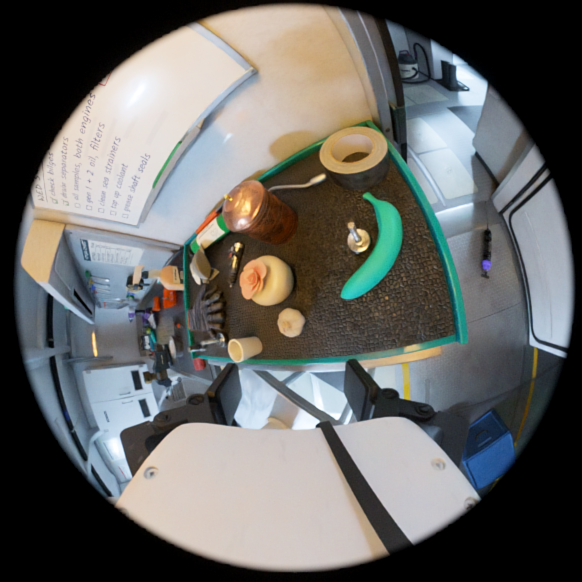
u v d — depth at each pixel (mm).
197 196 387
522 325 439
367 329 245
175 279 578
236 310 404
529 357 343
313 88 165
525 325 418
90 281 488
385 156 192
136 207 313
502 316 567
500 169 400
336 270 278
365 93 164
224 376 90
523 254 415
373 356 239
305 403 458
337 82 151
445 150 751
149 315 1174
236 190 228
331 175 257
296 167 335
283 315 282
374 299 243
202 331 466
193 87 113
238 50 75
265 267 253
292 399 459
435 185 854
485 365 603
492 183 551
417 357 226
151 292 1041
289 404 449
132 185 243
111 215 282
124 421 799
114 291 781
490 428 359
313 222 306
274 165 355
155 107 113
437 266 192
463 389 672
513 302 511
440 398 762
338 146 243
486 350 619
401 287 222
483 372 602
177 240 563
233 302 411
